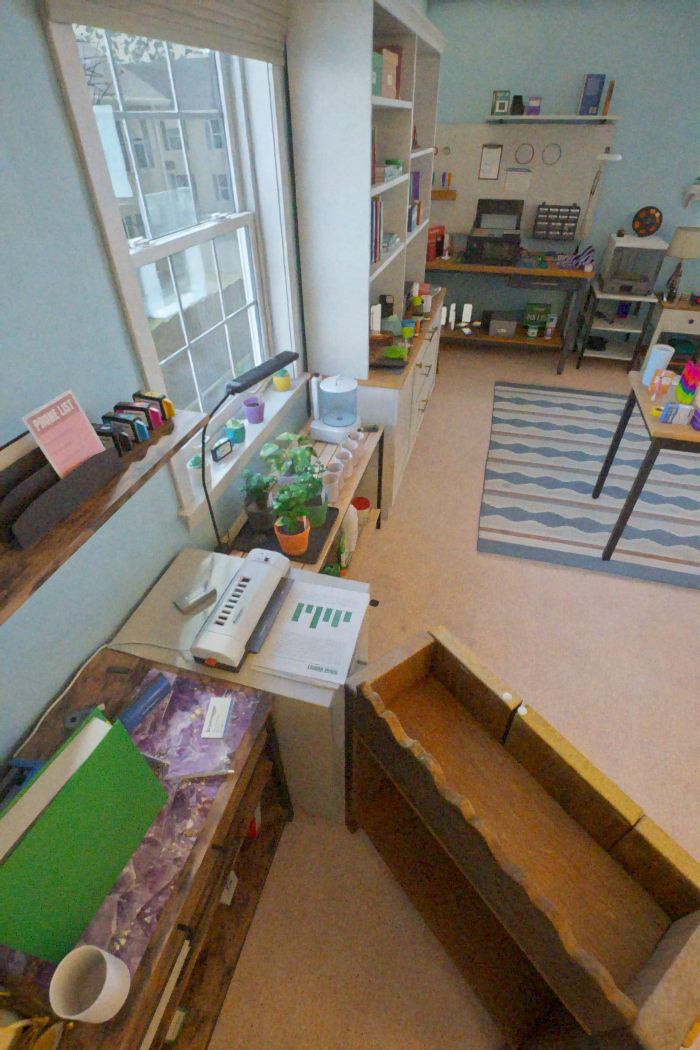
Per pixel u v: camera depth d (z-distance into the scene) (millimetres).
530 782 965
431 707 1094
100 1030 659
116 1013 673
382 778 1373
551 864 855
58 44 795
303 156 1707
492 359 4398
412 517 2684
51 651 1044
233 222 1619
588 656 1977
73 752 682
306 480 1553
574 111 3524
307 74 1556
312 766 1294
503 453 3165
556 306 4384
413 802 933
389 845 1302
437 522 2647
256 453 1897
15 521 734
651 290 3728
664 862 754
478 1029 1155
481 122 3718
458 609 2180
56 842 644
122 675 1105
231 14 1187
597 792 825
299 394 2202
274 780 1321
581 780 848
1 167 760
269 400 1990
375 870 1422
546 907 674
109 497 862
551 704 1819
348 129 1621
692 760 1644
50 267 882
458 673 1058
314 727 1143
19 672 969
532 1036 986
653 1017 604
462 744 1027
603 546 2472
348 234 1829
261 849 1369
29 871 609
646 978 682
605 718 1771
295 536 1493
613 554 2426
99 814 718
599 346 4150
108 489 881
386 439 2350
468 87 3607
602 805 827
